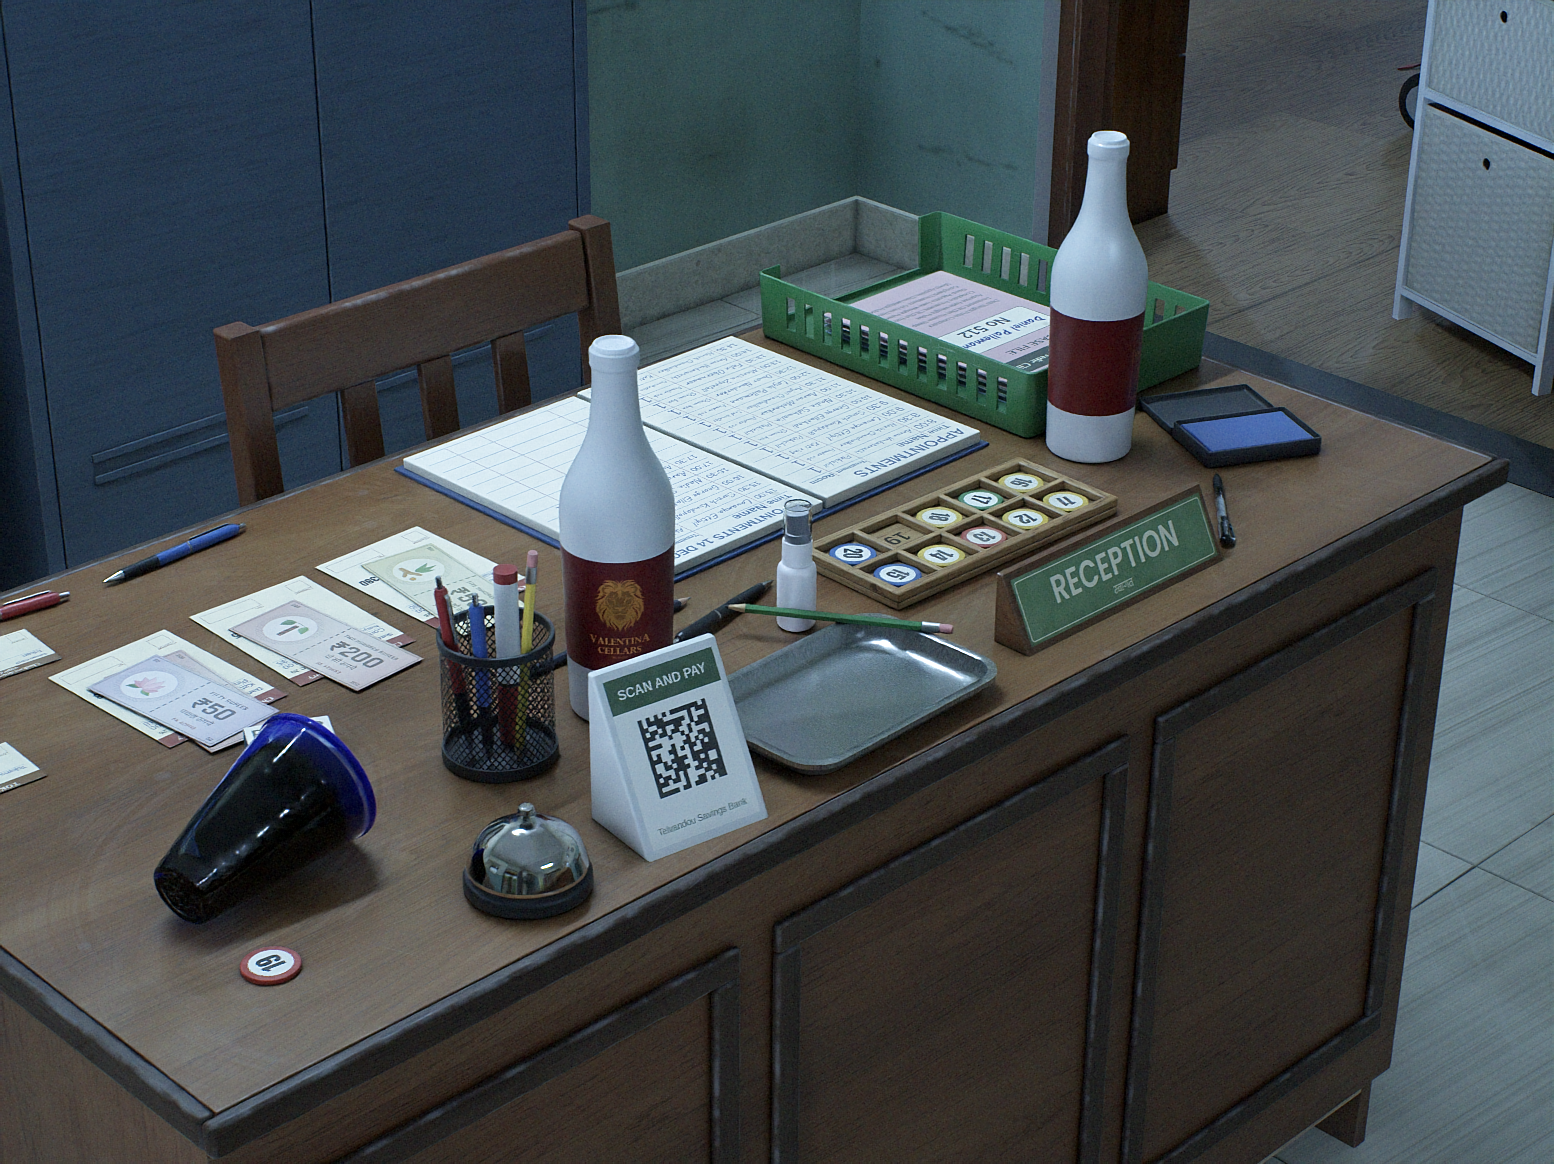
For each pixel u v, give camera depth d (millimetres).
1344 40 6326
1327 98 5939
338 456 3791
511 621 1961
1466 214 4607
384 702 2067
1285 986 2564
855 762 1996
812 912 2003
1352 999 2669
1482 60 4497
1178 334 2598
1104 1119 2411
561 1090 1883
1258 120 5801
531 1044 1846
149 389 3536
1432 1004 3045
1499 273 4561
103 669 2104
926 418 2500
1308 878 2527
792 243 4965
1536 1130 2853
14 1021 1817
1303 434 2475
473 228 3825
